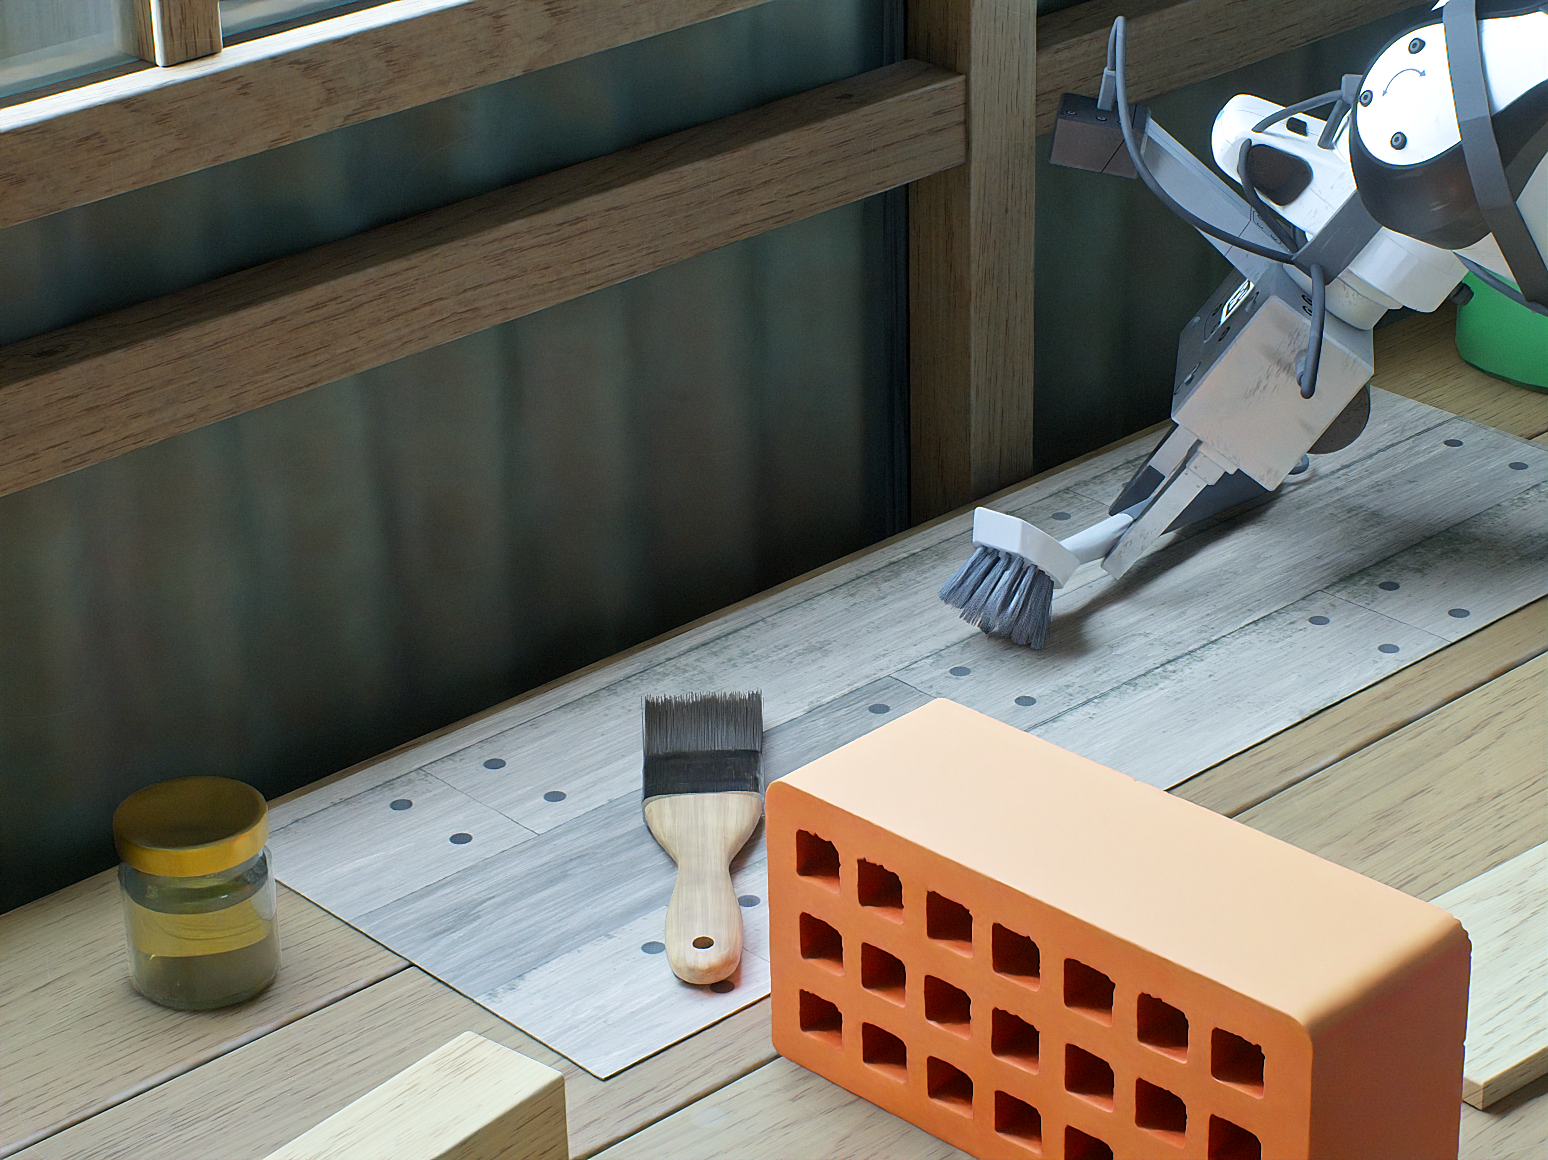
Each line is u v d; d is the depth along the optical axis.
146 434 1.509
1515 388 1.966
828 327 1.832
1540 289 1.571
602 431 1.746
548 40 1.586
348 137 1.593
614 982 1.454
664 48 1.713
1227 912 1.262
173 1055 1.417
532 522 1.752
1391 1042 1.237
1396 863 1.525
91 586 1.576
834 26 1.768
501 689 1.750
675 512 1.814
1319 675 1.673
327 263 1.570
